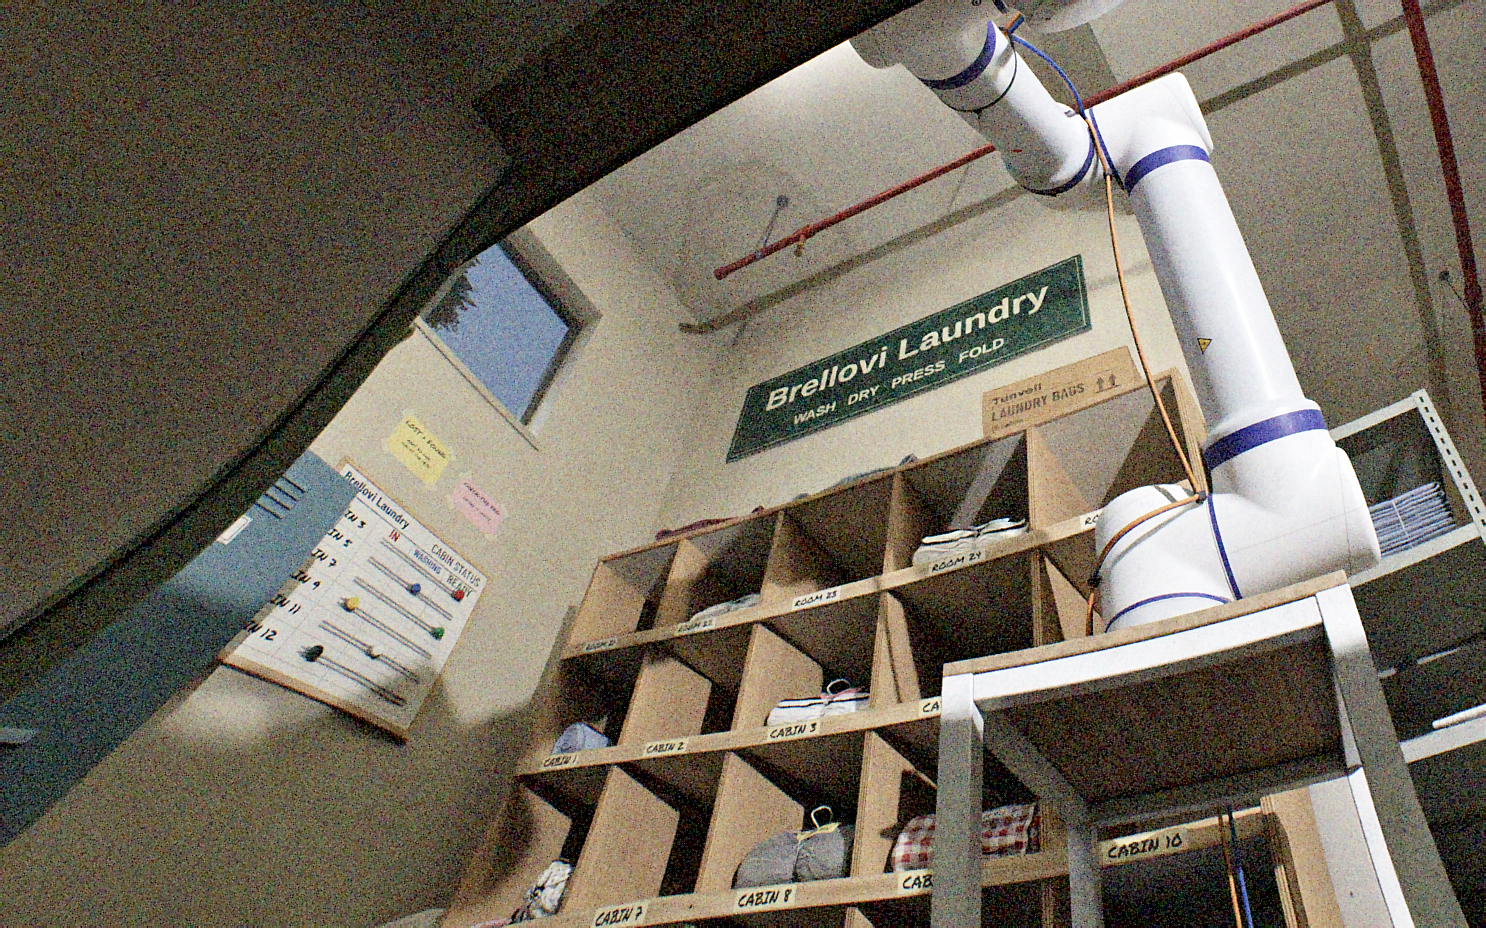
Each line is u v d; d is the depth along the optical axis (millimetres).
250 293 377
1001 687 709
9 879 1327
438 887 1703
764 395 3297
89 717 1132
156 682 1181
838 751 1456
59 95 343
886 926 1118
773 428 3078
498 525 2291
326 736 1627
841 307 3601
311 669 1637
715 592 2071
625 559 2130
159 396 328
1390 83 3163
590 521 2663
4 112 329
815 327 3570
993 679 719
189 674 1208
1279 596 685
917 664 1591
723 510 2827
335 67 475
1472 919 2074
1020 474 1910
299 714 1602
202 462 332
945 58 794
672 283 3657
